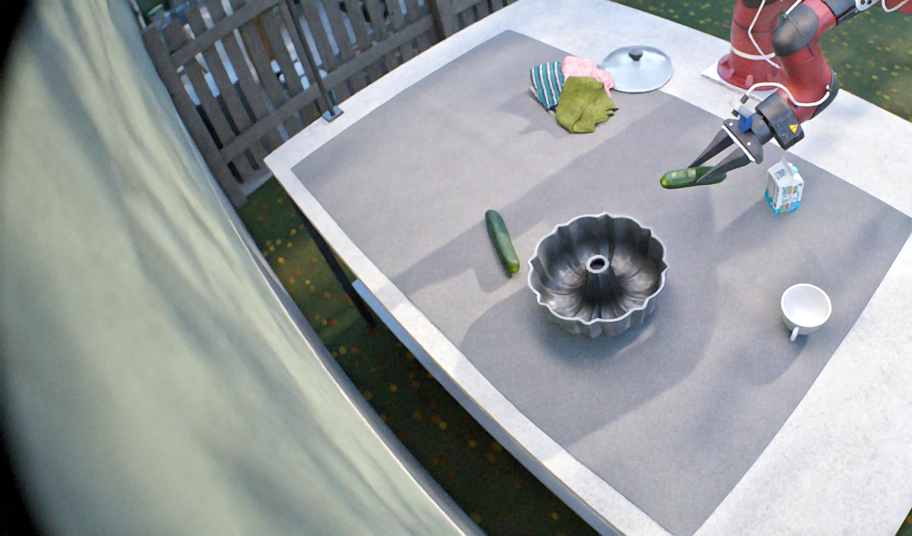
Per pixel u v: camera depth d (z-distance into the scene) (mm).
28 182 108
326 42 2922
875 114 1476
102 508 67
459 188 1381
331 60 3013
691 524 847
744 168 1355
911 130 1427
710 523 848
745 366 1024
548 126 1509
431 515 692
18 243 87
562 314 1111
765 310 1095
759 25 1401
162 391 141
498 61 1757
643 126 1477
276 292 1418
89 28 363
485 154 1455
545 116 1539
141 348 145
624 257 1192
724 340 1062
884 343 1027
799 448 915
